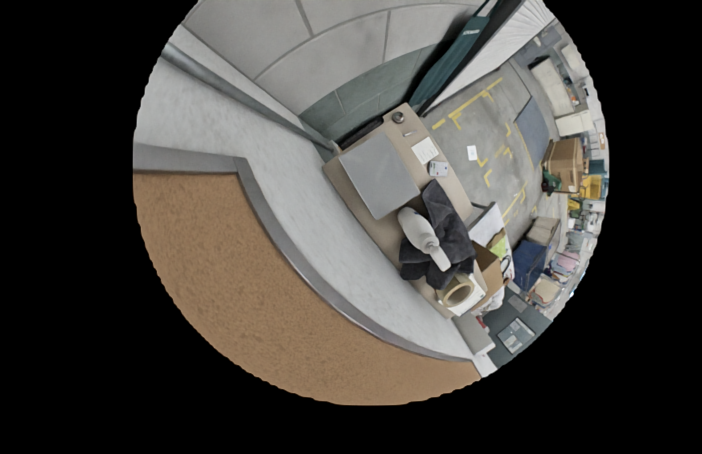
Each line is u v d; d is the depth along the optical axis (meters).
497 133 1.622
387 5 0.176
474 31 0.304
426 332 0.138
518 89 1.668
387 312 0.126
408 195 0.256
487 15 0.246
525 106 1.620
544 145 1.580
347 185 0.315
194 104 0.050
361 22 0.201
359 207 0.313
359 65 0.341
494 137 1.619
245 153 0.104
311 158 0.294
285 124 0.222
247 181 0.076
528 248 1.178
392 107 0.891
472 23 0.251
